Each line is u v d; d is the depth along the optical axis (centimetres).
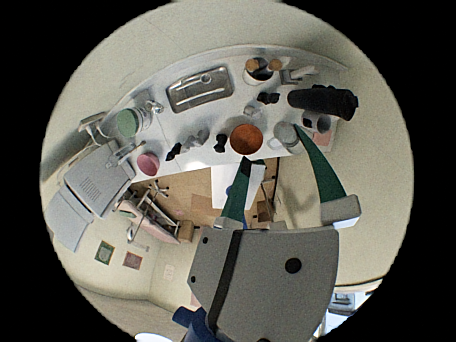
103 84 7.5
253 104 30.7
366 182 18.7
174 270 173.7
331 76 16.1
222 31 7.9
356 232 20.9
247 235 5.0
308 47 8.8
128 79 13.2
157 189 162.9
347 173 29.6
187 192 178.9
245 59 19.8
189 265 185.0
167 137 38.7
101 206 25.2
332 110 12.5
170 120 34.1
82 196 16.4
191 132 37.9
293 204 98.7
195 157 45.4
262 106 30.9
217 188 69.4
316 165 5.4
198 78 24.4
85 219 17.3
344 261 22.1
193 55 15.7
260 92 27.6
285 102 28.7
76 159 27.6
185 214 230.7
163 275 160.4
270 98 21.1
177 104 27.8
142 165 42.9
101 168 27.3
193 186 168.7
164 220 212.0
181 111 31.2
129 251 132.6
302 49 10.7
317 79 19.4
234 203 12.0
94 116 15.2
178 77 23.5
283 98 27.9
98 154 25.4
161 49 9.0
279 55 17.0
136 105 27.6
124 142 37.9
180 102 27.5
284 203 126.3
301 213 80.9
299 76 16.7
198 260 7.0
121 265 97.6
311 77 19.7
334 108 11.5
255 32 8.1
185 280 154.2
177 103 27.5
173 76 22.9
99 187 25.7
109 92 12.2
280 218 145.3
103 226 96.9
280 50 13.7
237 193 12.8
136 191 183.3
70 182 11.2
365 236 15.1
